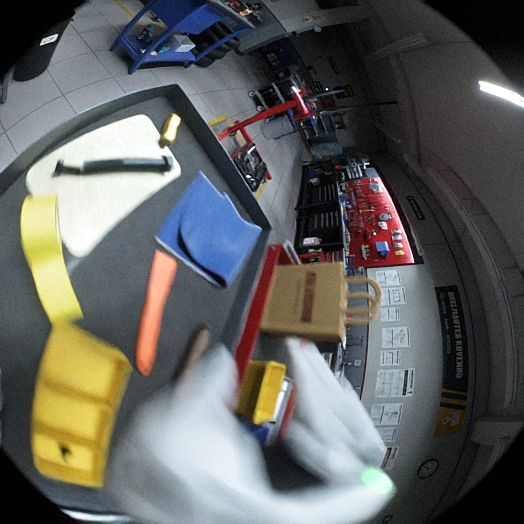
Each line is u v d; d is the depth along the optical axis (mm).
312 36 2389
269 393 431
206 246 335
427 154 2298
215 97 1556
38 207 74
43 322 102
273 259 521
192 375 251
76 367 124
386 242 2605
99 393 138
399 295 2153
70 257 144
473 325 1154
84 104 462
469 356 990
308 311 441
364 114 4433
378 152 5387
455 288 1613
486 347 832
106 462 87
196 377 290
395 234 2730
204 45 919
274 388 436
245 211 477
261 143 2470
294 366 88
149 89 174
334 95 4256
